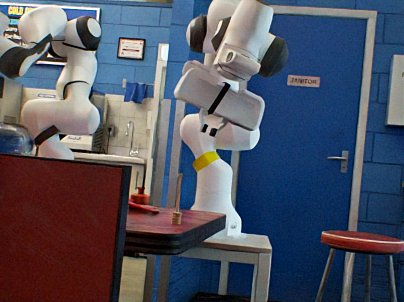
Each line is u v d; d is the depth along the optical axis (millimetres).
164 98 3548
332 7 4520
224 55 1413
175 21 3552
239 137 2040
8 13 6802
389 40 4452
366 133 4456
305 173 4528
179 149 3524
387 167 4427
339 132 4501
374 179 4438
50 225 818
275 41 1525
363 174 4450
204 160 2056
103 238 806
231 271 4587
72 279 811
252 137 2043
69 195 815
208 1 3949
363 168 4452
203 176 2061
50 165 820
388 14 4459
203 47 1899
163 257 3518
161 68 5902
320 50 4539
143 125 6573
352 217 4454
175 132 3530
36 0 6806
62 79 2181
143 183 5938
